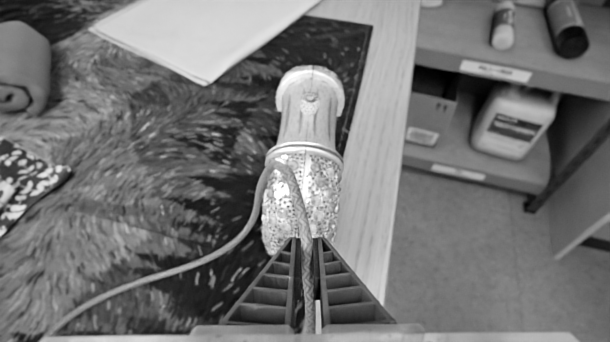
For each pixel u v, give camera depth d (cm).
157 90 41.7
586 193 119.0
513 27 102.0
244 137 38.3
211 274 29.6
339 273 13.0
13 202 31.1
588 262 128.5
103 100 40.4
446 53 100.5
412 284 120.5
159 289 28.8
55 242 30.4
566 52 100.2
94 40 46.4
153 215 32.3
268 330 9.6
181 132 38.3
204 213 32.9
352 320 11.2
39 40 39.5
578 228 119.1
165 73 43.3
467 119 144.8
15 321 26.9
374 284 30.0
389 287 119.5
